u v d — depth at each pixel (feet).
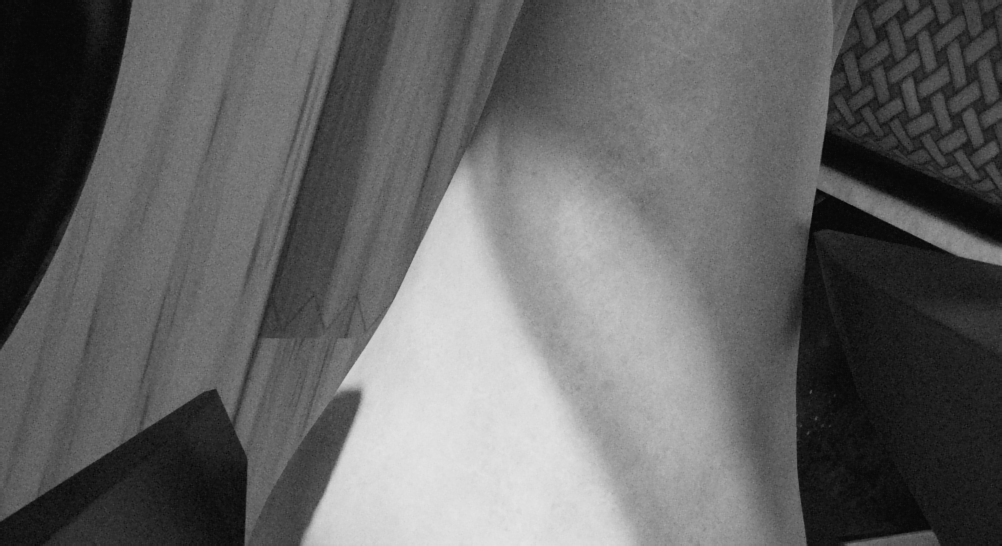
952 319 0.458
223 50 0.757
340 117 0.815
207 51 0.752
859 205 2.647
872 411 0.583
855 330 0.566
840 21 1.032
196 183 0.776
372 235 0.858
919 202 2.631
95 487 0.544
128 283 0.774
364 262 0.862
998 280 0.483
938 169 2.511
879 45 2.512
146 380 0.803
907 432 0.541
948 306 0.471
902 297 0.494
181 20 0.737
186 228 0.783
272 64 0.777
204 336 0.815
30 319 0.749
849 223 5.234
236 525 0.626
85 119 0.468
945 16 2.441
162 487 0.573
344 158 0.826
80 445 0.793
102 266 0.762
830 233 0.609
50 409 0.775
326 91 0.803
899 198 2.610
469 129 0.871
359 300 0.870
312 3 0.778
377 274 0.871
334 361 0.876
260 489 0.878
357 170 0.835
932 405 0.497
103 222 0.753
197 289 0.801
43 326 0.754
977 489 0.479
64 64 0.471
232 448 0.646
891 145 2.551
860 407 6.760
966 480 0.488
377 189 0.848
